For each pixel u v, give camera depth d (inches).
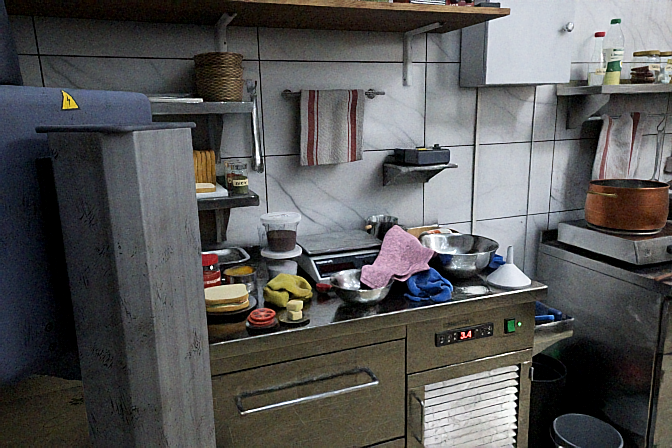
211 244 64.81
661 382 65.76
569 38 70.43
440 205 75.90
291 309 47.83
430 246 64.18
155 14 52.95
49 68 55.03
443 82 72.01
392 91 69.52
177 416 20.76
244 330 46.16
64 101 19.83
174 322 20.25
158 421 19.72
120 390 19.07
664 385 66.08
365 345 50.84
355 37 66.20
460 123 74.32
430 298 52.73
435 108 72.38
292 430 49.50
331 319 48.11
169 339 19.96
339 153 65.67
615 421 72.42
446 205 76.28
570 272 77.16
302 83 64.91
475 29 68.10
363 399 51.74
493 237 80.55
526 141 79.15
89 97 21.14
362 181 70.58
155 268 18.89
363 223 71.91
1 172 17.33
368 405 52.11
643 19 82.37
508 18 66.44
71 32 55.10
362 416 52.11
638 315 67.15
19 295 18.17
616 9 80.11
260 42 62.10
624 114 80.72
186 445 21.53
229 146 63.22
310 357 48.69
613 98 83.49
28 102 18.28
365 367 51.08
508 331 56.33
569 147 82.33
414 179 73.28
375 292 49.01
